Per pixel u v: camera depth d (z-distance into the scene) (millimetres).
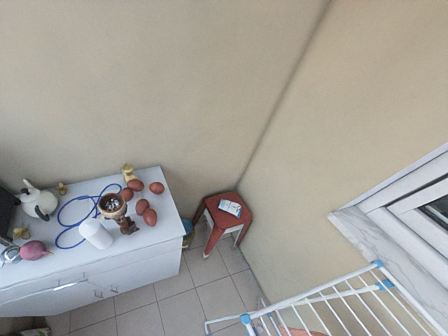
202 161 931
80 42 426
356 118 528
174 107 636
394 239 581
